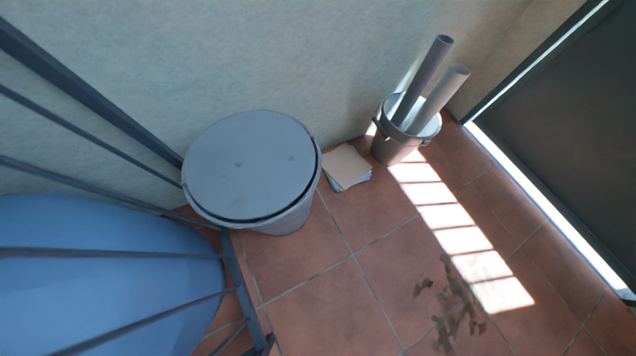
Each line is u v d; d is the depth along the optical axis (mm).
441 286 486
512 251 549
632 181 424
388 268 494
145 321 153
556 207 582
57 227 164
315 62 324
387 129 478
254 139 278
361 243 516
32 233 150
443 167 659
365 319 438
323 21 267
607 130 429
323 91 398
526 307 482
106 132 251
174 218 492
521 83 537
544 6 430
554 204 584
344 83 406
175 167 376
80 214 186
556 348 444
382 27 322
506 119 622
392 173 624
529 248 559
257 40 248
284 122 302
